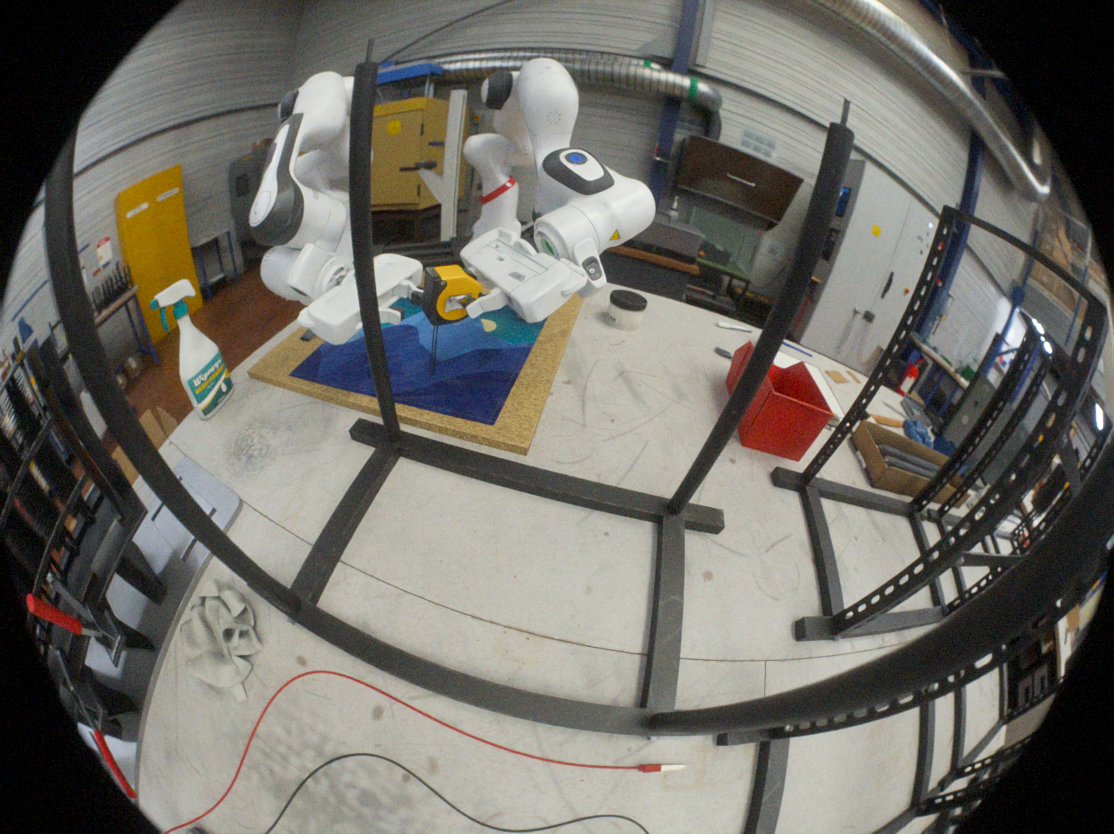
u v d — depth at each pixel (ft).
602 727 0.770
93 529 0.350
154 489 0.336
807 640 1.018
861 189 5.191
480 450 1.609
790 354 3.041
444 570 1.165
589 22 5.676
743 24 4.256
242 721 0.489
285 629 0.830
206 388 1.329
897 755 0.420
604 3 4.946
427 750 0.675
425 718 0.758
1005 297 5.123
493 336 2.229
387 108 6.295
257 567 0.675
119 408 0.232
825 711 0.264
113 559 0.361
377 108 6.270
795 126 6.544
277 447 1.399
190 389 1.218
